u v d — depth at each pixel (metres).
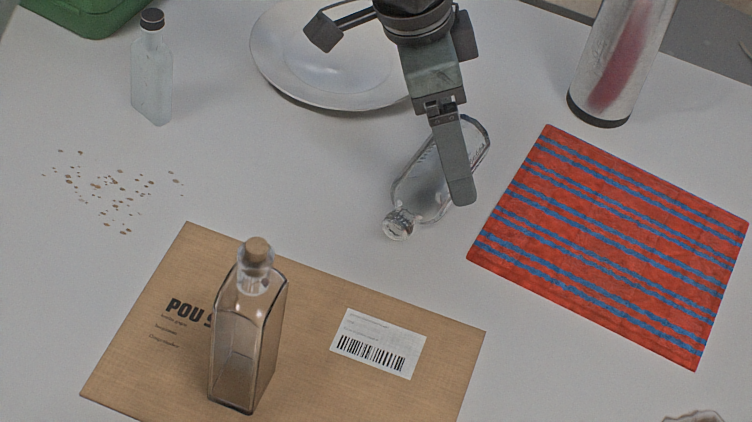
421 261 1.011
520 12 1.303
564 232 1.059
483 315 0.979
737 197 1.141
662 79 1.260
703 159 1.174
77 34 1.152
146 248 0.970
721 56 1.772
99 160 1.033
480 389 0.923
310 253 0.996
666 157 1.166
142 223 0.989
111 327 0.906
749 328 1.017
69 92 1.090
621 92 1.137
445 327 0.957
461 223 1.051
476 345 0.949
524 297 1.000
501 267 1.016
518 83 1.210
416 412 0.893
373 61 1.188
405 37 0.909
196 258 0.966
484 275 1.011
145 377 0.874
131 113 1.083
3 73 1.094
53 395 0.852
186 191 1.024
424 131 1.131
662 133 1.192
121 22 1.159
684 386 0.958
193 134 1.076
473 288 0.998
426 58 0.902
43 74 1.102
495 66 1.224
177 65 1.142
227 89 1.128
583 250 1.047
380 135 1.117
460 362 0.934
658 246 1.067
